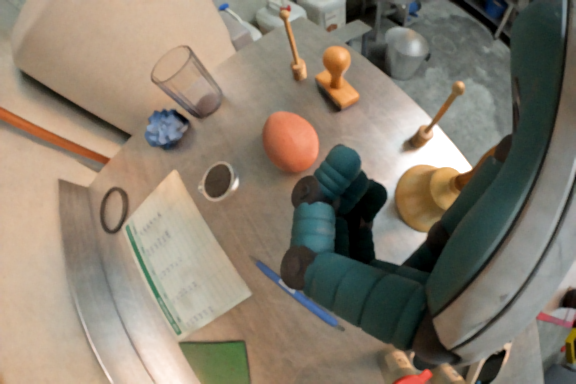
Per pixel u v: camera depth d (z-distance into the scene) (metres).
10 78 0.168
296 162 0.204
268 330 0.213
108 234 0.308
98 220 0.324
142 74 0.345
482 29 1.067
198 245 0.254
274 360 0.202
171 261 0.259
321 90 0.267
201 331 0.230
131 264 0.280
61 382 0.090
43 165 0.262
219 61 0.483
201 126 0.302
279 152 0.203
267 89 0.289
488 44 1.029
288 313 0.213
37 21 0.105
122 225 0.302
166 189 0.287
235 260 0.242
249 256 0.236
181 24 0.331
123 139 0.607
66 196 0.289
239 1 0.958
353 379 0.175
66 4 0.126
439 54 1.136
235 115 0.291
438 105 1.069
